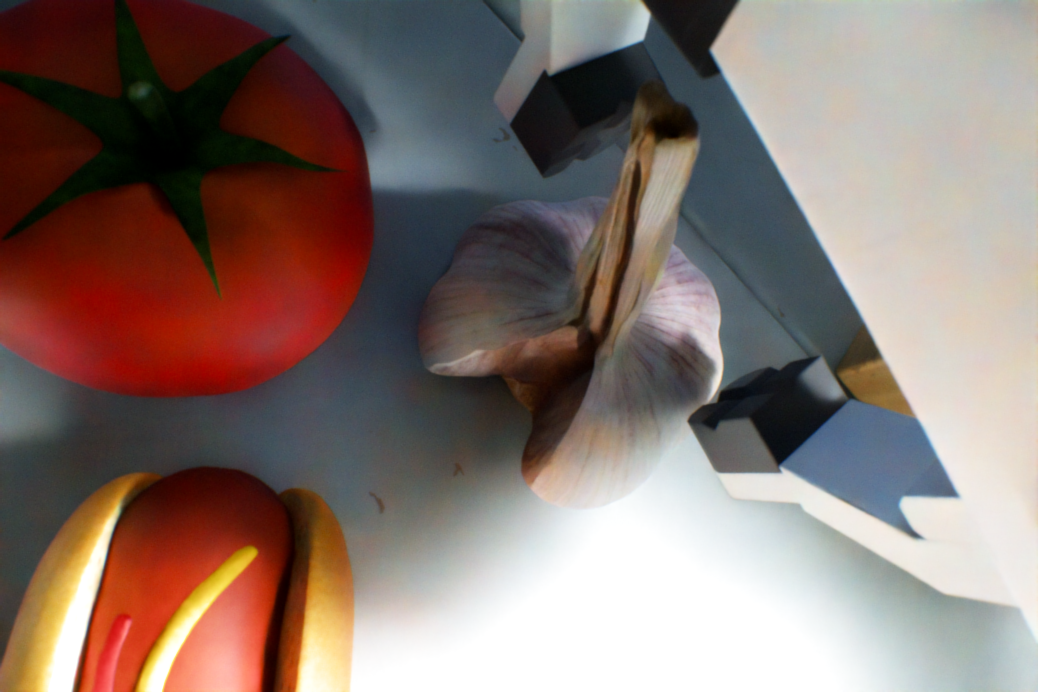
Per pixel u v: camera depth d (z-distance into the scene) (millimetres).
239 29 82
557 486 99
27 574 93
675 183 74
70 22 70
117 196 68
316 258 81
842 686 144
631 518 133
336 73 130
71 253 66
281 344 83
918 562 70
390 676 109
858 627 150
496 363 104
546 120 86
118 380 77
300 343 86
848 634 148
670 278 102
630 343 96
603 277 90
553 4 72
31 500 95
